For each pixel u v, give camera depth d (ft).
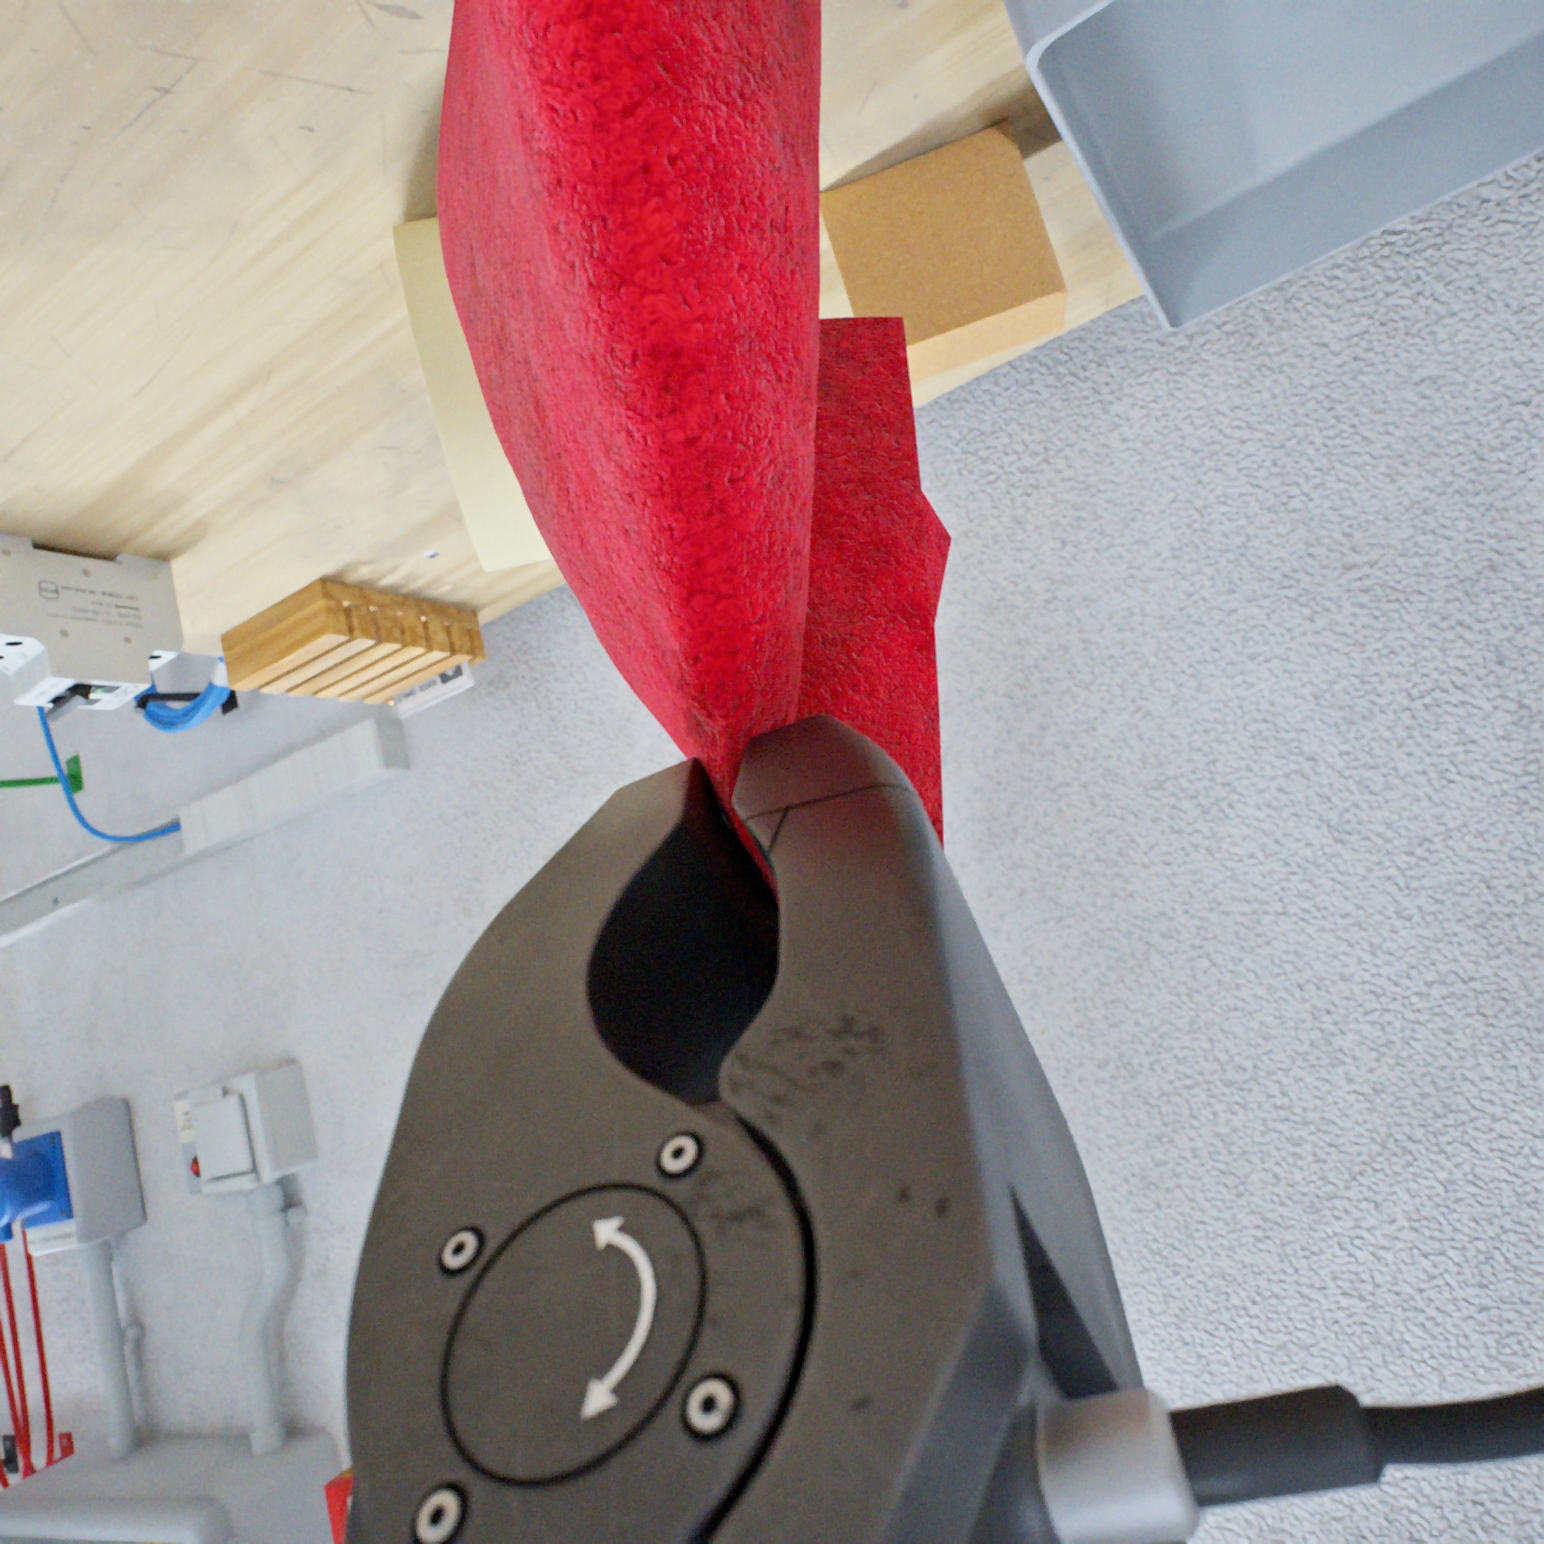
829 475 0.818
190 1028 3.089
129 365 1.294
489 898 2.562
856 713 0.736
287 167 1.074
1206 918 1.807
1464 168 1.384
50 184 1.022
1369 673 1.704
